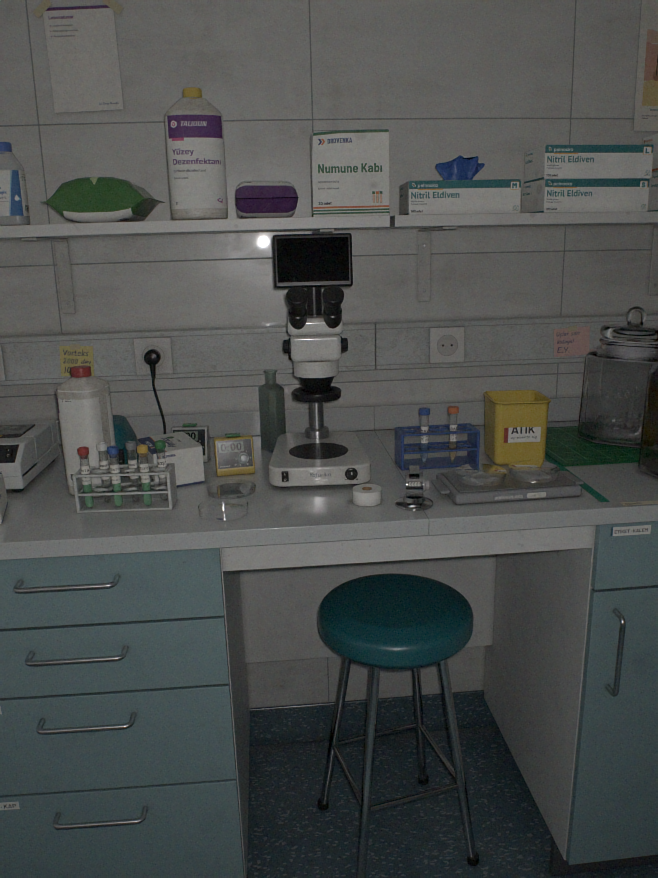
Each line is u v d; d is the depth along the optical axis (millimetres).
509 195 1422
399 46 1577
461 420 1799
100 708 1266
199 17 1526
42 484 1435
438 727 2045
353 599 1534
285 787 1847
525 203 1524
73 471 1340
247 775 1690
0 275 1626
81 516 1257
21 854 1332
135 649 1242
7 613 1203
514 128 1644
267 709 1978
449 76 1603
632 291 1770
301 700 1986
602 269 1749
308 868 1599
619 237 1732
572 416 1823
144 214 1464
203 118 1343
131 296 1665
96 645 1233
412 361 1716
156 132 1578
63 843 1334
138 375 1665
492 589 1884
